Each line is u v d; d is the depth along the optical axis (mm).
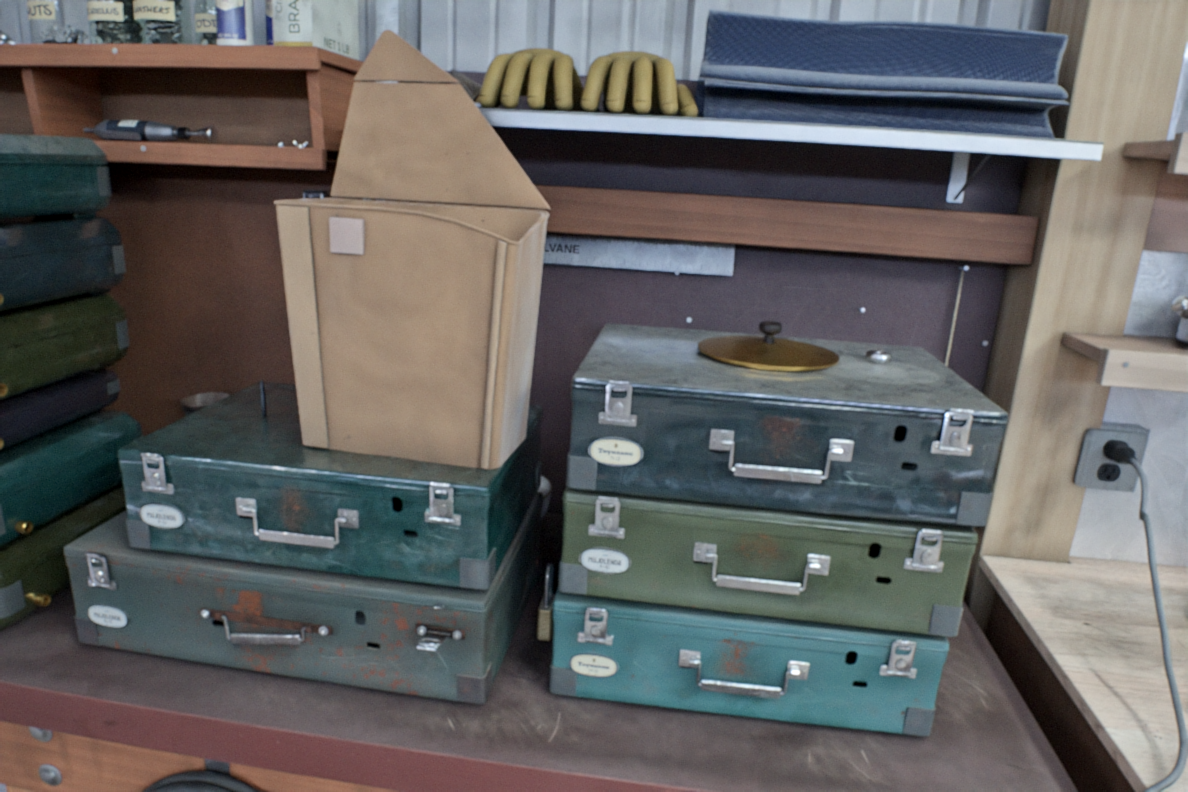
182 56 1123
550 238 1303
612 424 835
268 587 910
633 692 927
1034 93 1011
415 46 1334
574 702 940
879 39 1051
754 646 891
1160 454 1191
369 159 970
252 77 1294
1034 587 1145
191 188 1375
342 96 1213
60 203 1021
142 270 1431
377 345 886
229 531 909
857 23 1037
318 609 910
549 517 1440
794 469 819
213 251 1402
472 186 951
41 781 984
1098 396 1153
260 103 1304
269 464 879
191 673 948
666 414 828
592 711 926
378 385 899
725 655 897
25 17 1388
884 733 911
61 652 969
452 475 877
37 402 1035
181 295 1434
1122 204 1077
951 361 1284
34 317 1007
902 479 815
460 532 870
